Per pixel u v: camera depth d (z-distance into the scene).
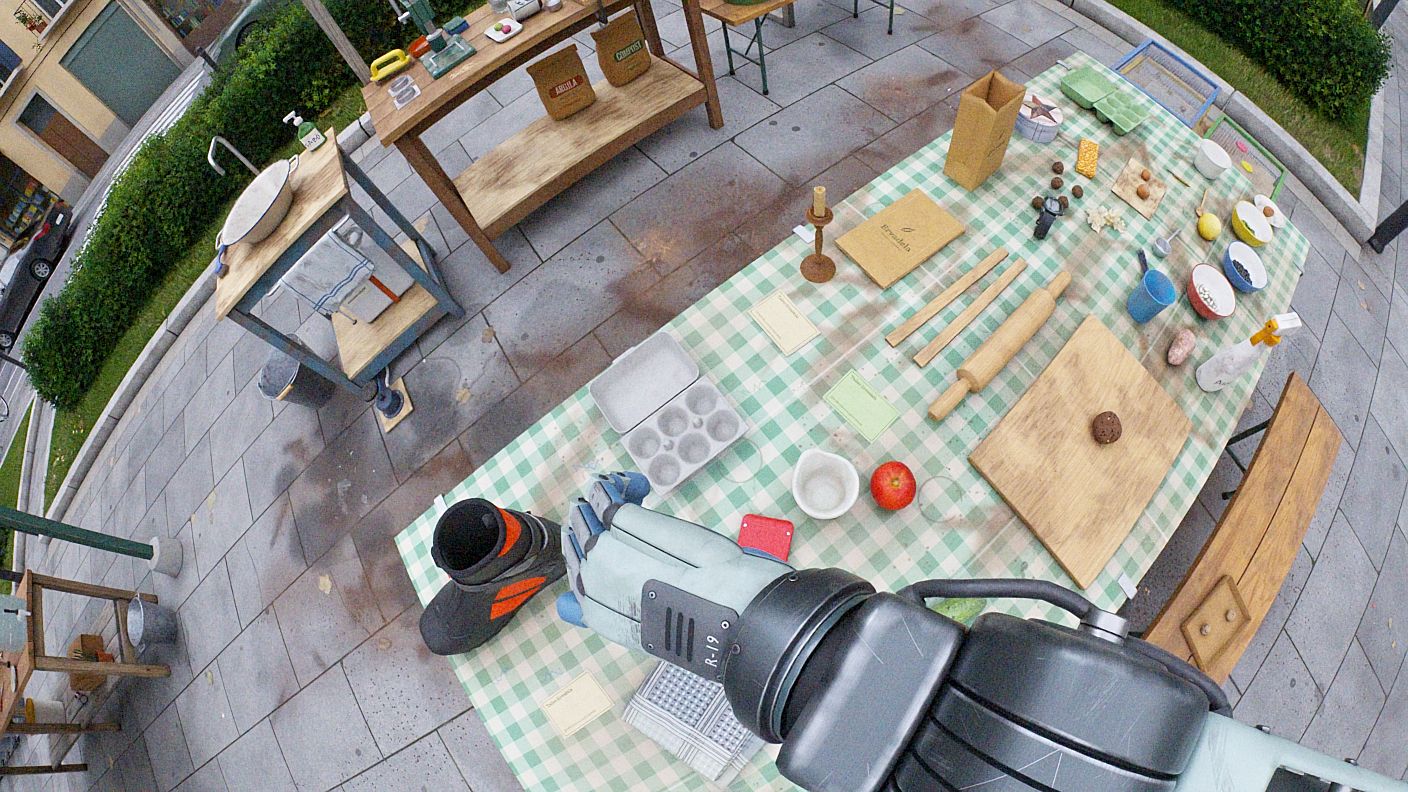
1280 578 0.648
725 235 1.773
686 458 0.740
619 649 0.667
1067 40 1.958
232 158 2.544
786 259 0.847
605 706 0.638
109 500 2.101
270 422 1.915
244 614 1.579
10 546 2.295
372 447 1.734
